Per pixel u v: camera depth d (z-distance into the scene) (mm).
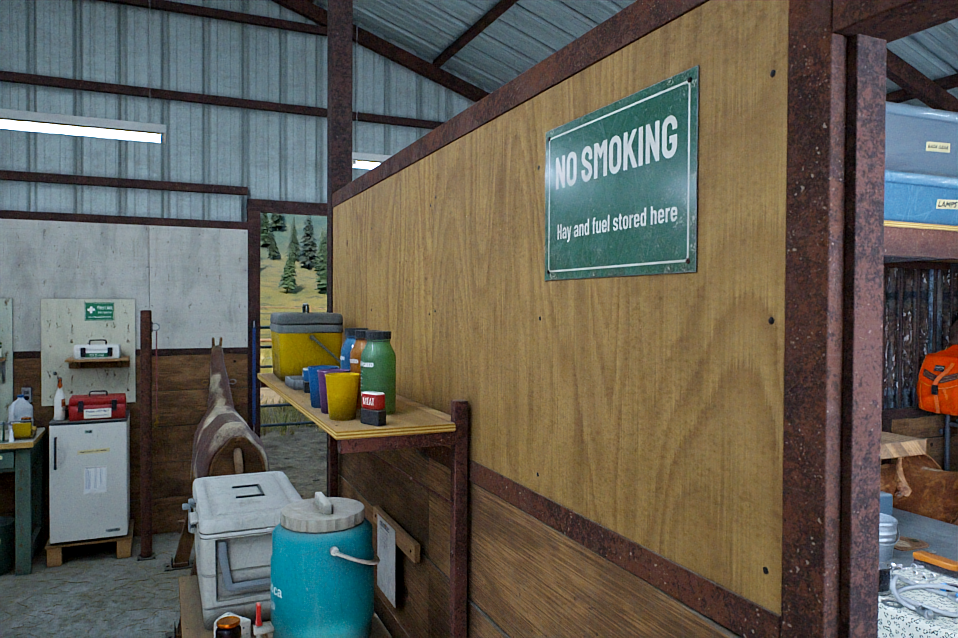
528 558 1418
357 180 2632
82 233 5409
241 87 5918
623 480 1126
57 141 5383
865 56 776
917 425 4508
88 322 5419
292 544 1589
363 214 2571
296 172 6112
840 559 793
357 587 1624
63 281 5364
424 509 1987
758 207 871
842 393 789
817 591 790
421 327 2000
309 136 6149
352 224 2718
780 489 841
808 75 800
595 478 1199
